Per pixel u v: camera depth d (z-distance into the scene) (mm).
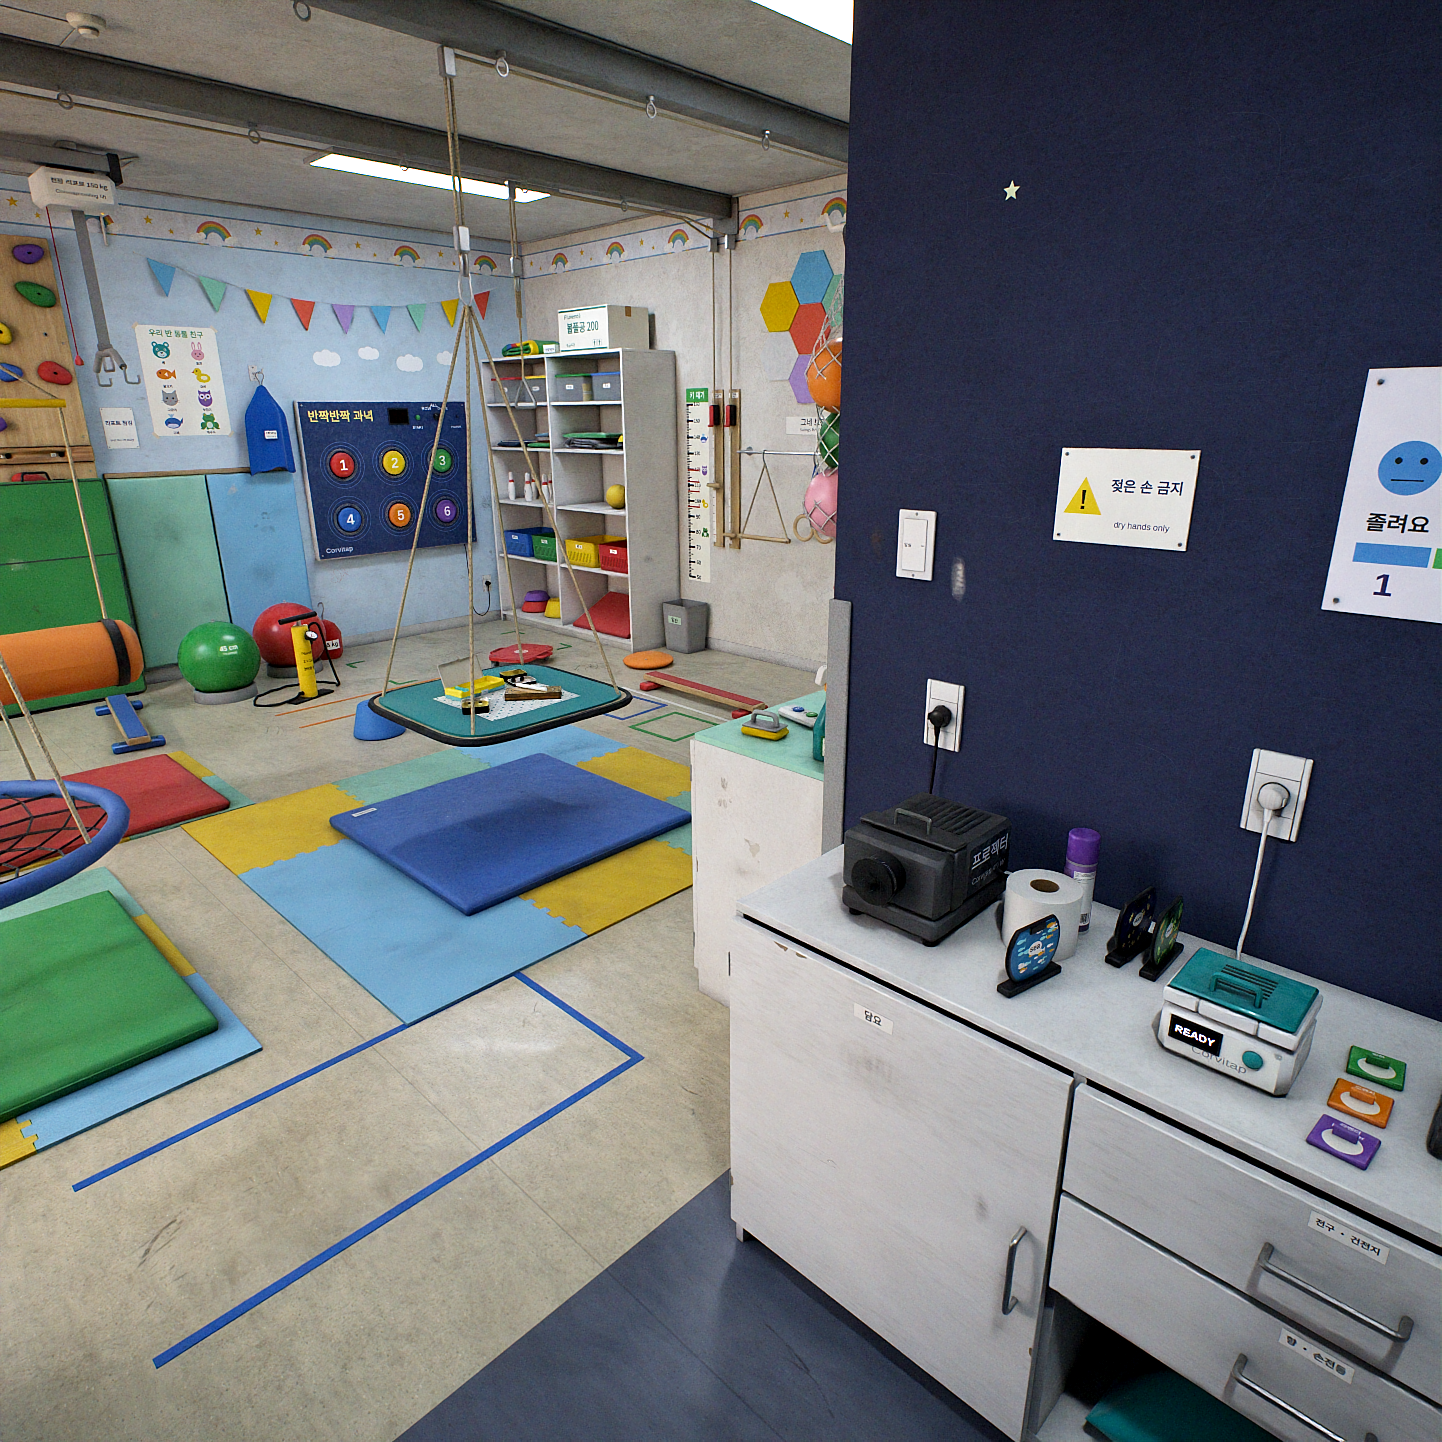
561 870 3184
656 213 5084
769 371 5396
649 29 2989
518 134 4099
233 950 2791
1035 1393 1359
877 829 1484
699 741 2330
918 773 1759
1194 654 1363
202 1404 1509
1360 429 1159
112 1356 1587
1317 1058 1178
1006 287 1430
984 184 1417
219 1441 1454
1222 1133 1064
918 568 1644
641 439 5849
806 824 2136
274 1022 2458
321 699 5255
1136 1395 1356
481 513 6942
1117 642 1438
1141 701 1433
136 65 3227
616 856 3340
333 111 3727
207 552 5623
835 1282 1590
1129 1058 1181
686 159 4527
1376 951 1286
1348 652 1227
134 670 3620
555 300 6586
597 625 6493
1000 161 1393
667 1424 1473
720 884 2402
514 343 6436
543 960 2726
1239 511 1278
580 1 2782
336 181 4893
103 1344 1608
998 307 1446
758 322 5386
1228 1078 1144
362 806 3787
